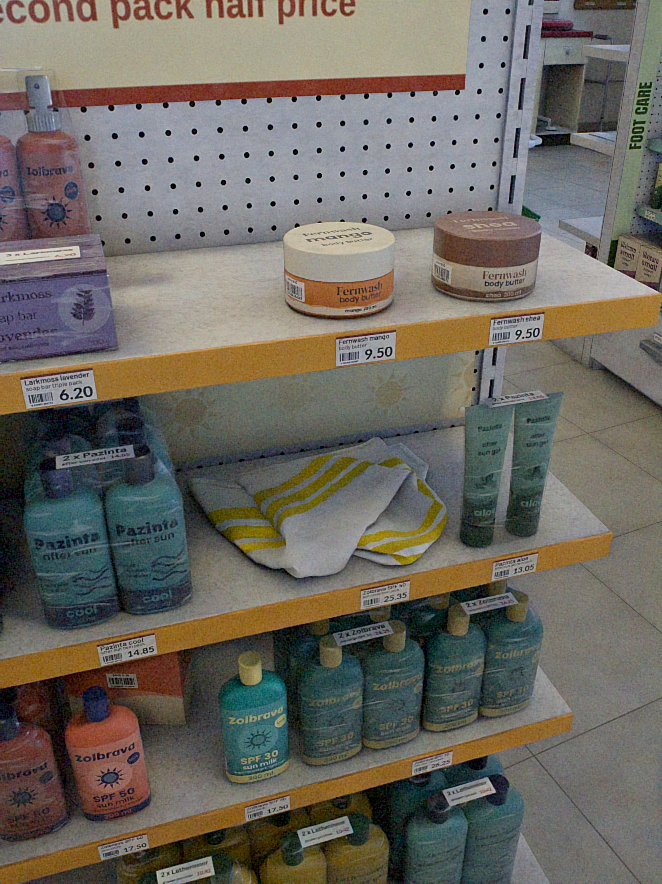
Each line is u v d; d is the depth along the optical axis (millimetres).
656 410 2663
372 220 880
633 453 2426
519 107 870
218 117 782
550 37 6196
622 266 2695
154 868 944
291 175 830
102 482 729
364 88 810
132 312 676
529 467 800
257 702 837
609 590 1890
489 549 822
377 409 999
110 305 591
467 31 813
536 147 6637
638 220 2710
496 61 838
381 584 778
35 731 788
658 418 2615
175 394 907
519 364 2973
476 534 817
